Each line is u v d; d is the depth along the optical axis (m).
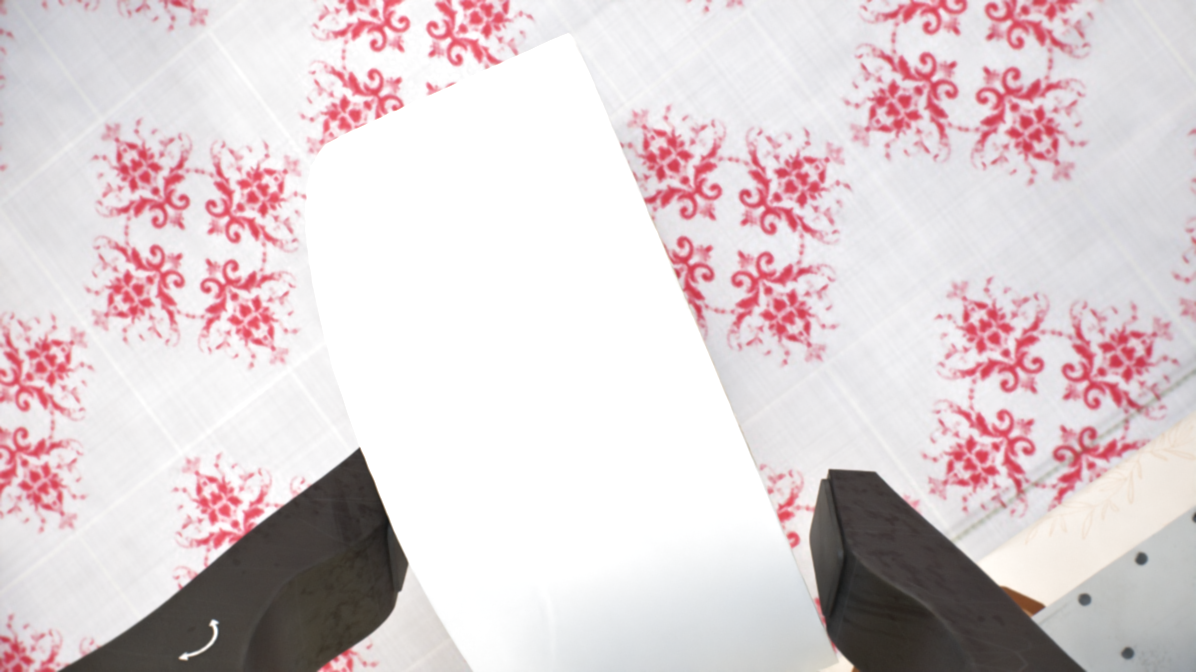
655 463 0.151
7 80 0.303
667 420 0.150
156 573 0.306
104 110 0.301
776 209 0.286
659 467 0.151
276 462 0.301
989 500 0.285
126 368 0.304
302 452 0.301
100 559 0.308
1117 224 0.278
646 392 0.149
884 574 0.155
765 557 0.157
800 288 0.286
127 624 0.308
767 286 0.287
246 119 0.297
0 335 0.307
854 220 0.284
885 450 0.287
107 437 0.305
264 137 0.297
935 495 0.286
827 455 0.288
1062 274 0.280
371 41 0.293
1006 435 0.284
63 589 0.309
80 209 0.303
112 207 0.302
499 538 0.153
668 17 0.286
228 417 0.302
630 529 0.153
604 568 0.155
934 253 0.283
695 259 0.288
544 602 0.157
